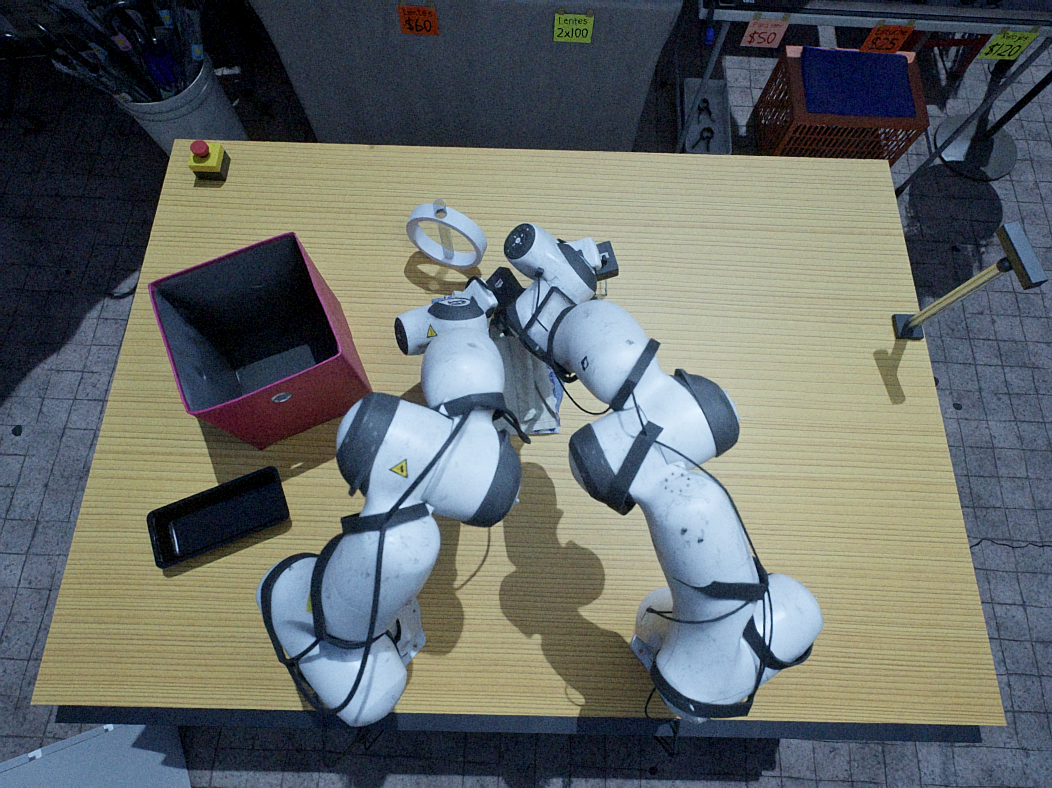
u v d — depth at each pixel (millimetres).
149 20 1457
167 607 1093
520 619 1096
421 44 1692
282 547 1130
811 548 1144
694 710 715
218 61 2055
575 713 1048
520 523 1151
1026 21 1545
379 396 613
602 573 1124
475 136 2038
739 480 1184
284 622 717
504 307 1066
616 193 1396
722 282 1325
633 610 1104
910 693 1066
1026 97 2099
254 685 1054
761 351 1273
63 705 1043
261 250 1038
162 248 1331
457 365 642
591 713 1048
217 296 1090
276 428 1113
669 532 635
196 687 1052
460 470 606
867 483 1186
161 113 1717
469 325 945
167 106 1706
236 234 1345
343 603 617
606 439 679
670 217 1377
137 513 1146
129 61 1752
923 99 2071
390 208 1373
